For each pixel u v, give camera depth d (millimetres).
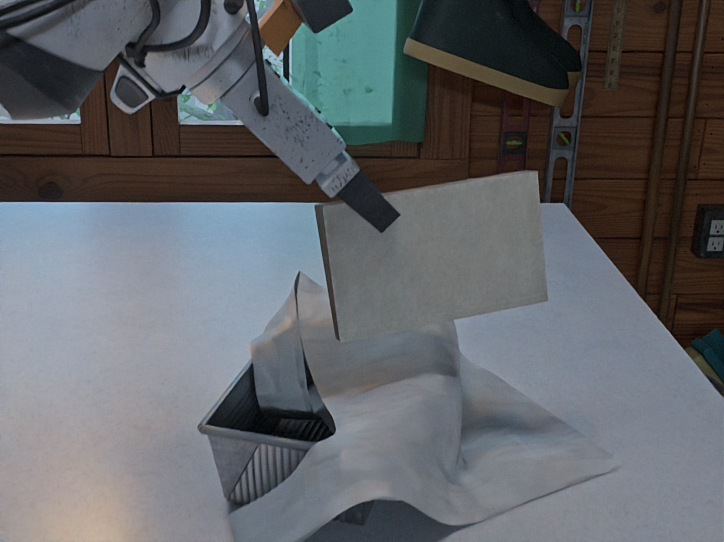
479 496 775
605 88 2072
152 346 1003
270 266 1207
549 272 1212
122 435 848
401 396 768
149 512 749
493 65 1572
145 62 659
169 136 2039
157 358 979
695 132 2136
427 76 2029
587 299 1140
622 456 837
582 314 1101
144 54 649
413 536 731
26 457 813
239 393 791
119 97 717
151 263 1207
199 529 732
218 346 1007
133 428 859
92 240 1273
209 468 805
